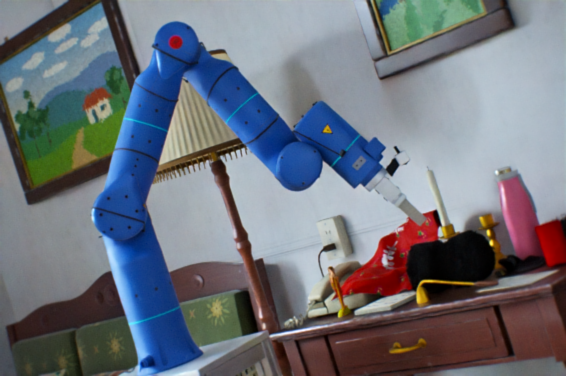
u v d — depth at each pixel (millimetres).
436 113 2730
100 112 3680
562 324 2125
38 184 4024
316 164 2375
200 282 3389
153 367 2449
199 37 3273
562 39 2444
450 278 2420
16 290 4354
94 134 3732
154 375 2423
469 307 2260
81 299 3896
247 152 3241
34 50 3868
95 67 3643
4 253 4354
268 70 3104
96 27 3591
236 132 2507
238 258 3376
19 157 4064
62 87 3800
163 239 3617
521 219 2456
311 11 2942
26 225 4192
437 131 2740
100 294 3799
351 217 3009
